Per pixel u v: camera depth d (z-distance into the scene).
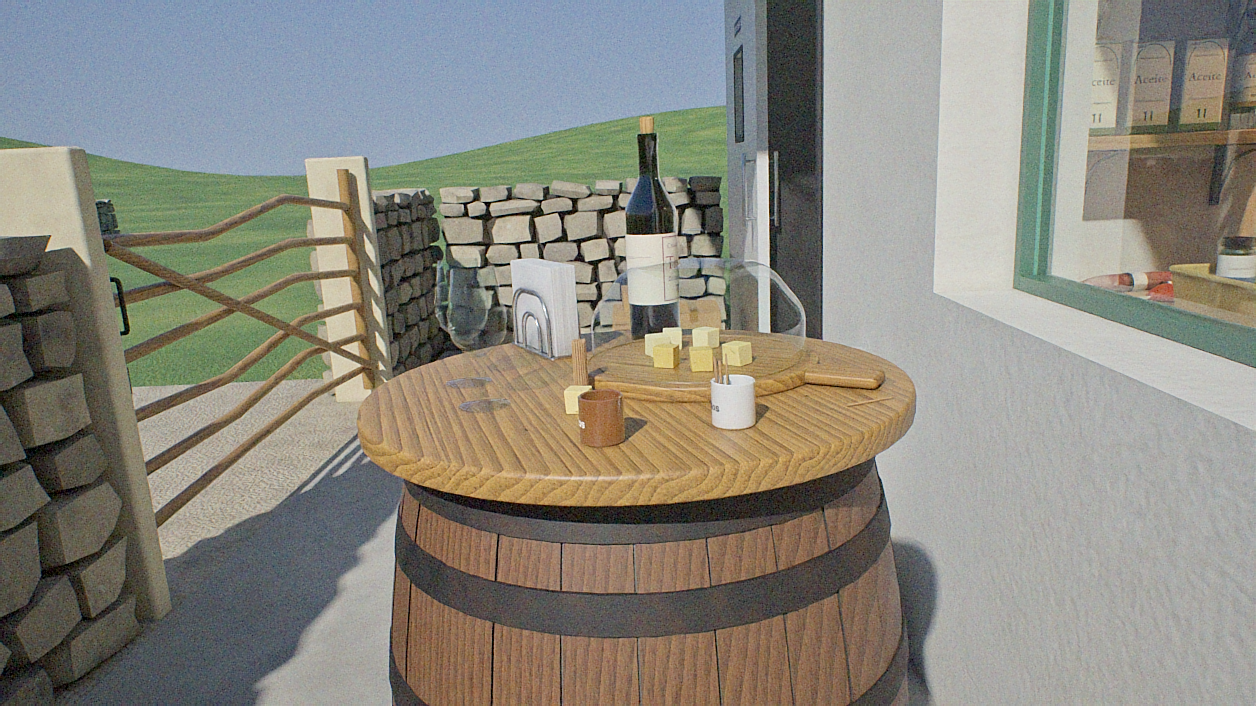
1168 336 1.247
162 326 7.728
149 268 2.498
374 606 2.412
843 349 1.153
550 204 5.674
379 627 2.298
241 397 4.867
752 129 3.925
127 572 2.365
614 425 0.795
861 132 2.286
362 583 2.552
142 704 2.005
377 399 1.009
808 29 3.831
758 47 3.708
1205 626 0.937
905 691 0.997
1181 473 0.967
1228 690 0.904
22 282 1.996
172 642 2.272
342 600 2.455
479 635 0.836
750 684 0.807
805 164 3.966
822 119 2.743
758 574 0.809
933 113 1.724
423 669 0.901
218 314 2.972
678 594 0.787
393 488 3.319
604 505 0.733
